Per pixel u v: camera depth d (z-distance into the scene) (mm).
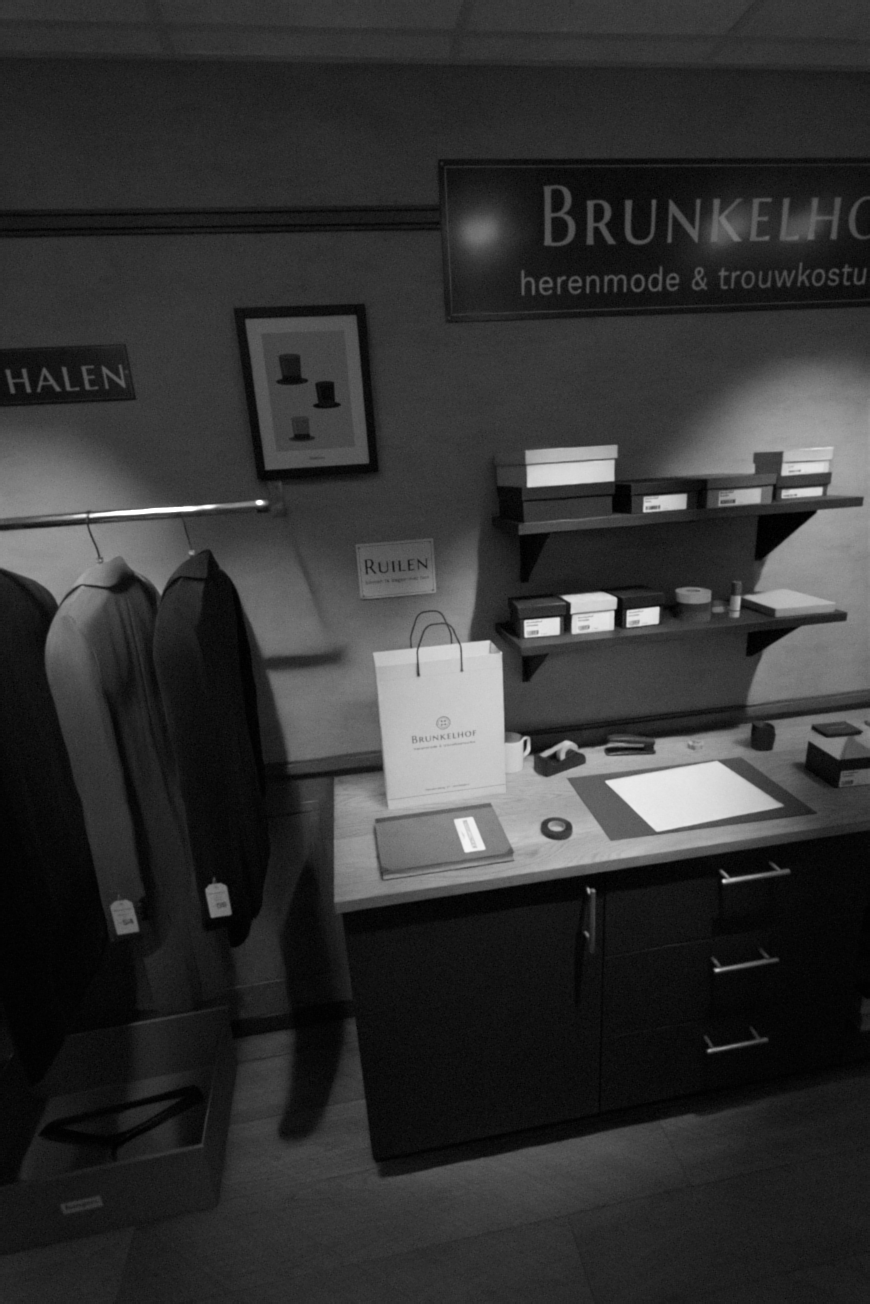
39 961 1216
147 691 1321
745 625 1571
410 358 1507
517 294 1499
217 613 1254
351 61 1319
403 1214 1492
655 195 1483
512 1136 1648
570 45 1320
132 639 1257
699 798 1549
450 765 1592
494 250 1464
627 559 1739
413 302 1473
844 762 1537
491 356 1533
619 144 1444
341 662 1698
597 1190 1514
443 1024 1431
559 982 1448
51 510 1482
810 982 1574
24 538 1490
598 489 1431
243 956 1919
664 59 1388
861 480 1779
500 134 1402
